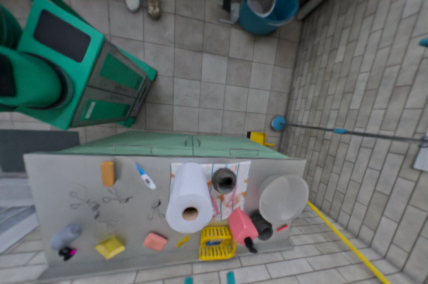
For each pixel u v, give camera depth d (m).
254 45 1.333
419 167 0.637
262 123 1.533
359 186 0.866
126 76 0.751
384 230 0.749
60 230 0.522
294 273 0.632
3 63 0.333
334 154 1.023
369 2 0.857
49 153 0.483
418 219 0.641
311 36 1.270
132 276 0.567
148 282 0.552
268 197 0.696
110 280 0.547
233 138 1.296
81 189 0.519
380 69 0.793
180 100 1.313
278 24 1.128
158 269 0.600
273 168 0.667
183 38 1.205
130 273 0.576
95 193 0.532
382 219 0.758
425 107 0.635
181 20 1.173
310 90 1.255
